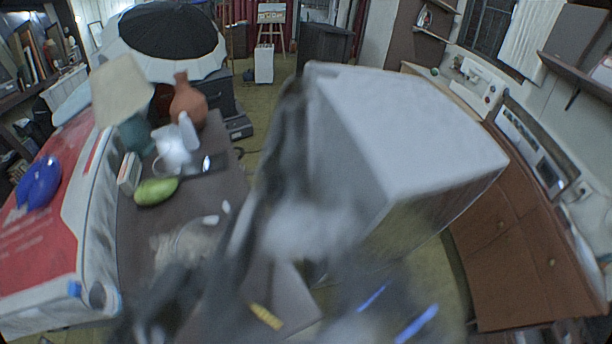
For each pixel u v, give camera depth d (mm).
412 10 969
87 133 439
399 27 1102
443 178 223
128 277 261
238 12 2757
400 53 1281
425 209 283
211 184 487
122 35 594
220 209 440
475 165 256
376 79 459
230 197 467
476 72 731
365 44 1709
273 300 313
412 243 542
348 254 75
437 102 430
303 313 300
